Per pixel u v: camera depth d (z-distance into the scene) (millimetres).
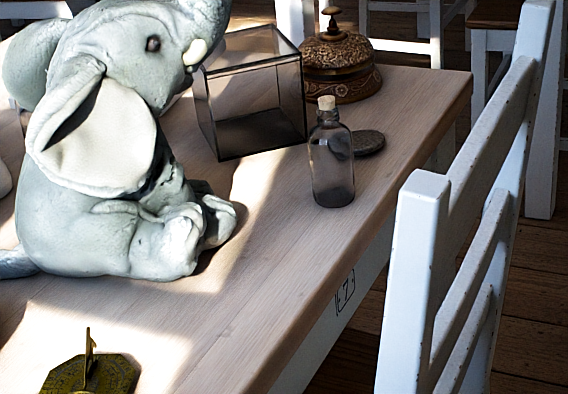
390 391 607
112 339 672
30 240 712
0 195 878
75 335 681
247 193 844
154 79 674
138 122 670
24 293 737
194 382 621
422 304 558
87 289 733
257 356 638
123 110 664
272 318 674
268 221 796
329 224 781
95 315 701
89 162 658
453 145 1068
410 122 939
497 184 876
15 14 2636
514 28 1996
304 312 683
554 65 1902
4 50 1273
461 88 1003
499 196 861
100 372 628
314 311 701
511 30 2011
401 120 945
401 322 572
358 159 880
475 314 895
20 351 671
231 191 850
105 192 662
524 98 782
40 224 698
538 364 1687
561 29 1858
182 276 718
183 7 687
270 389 706
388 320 576
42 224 697
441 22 2659
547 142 1997
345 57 981
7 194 892
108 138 666
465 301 738
